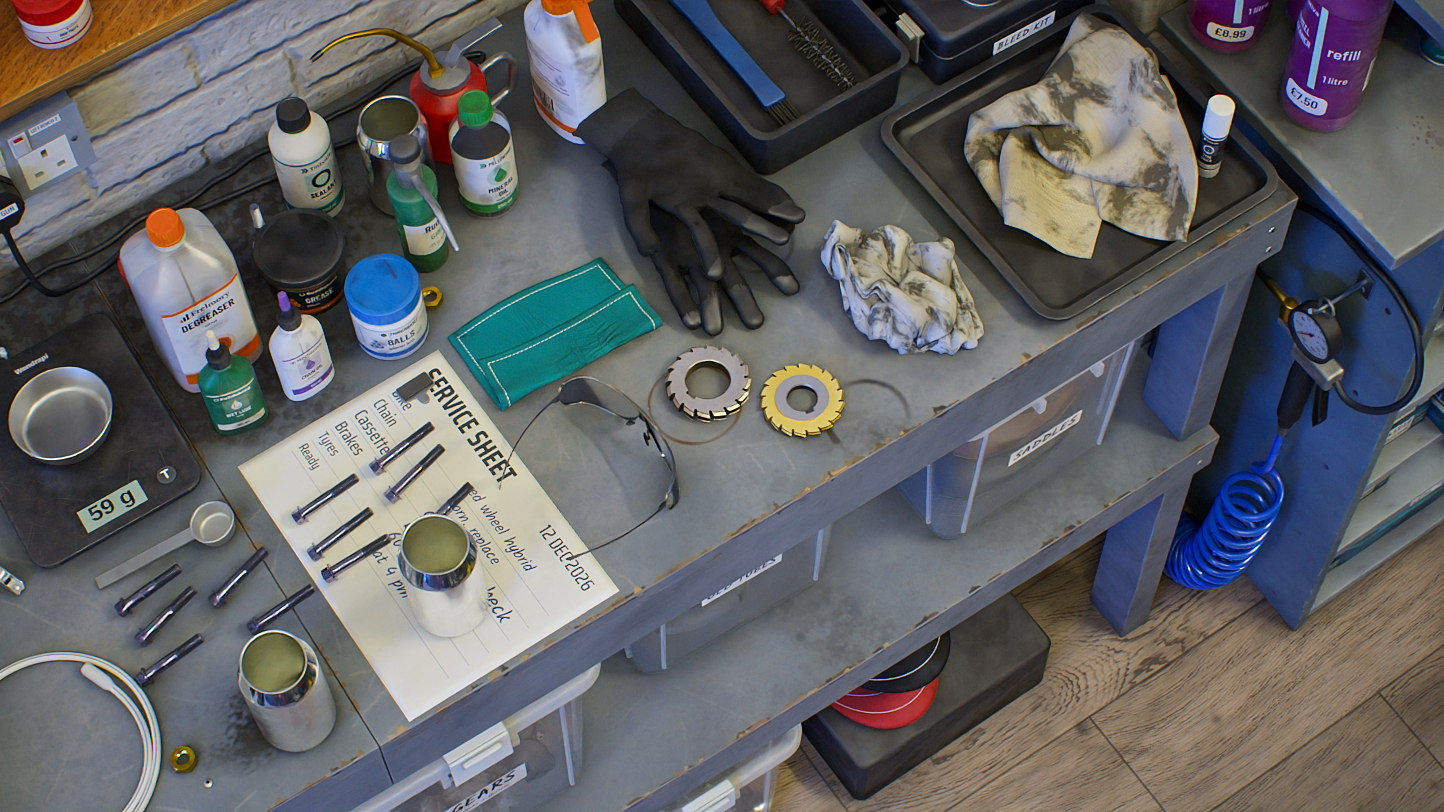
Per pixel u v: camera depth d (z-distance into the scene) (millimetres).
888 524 2500
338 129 2222
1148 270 2097
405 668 1926
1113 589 2916
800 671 2412
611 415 2051
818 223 2155
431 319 2106
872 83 2149
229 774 1878
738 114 2132
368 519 1999
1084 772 2880
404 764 1945
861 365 2074
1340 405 2588
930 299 2065
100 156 2110
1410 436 2696
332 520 1999
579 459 2028
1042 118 2163
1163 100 2138
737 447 2032
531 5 2113
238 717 1904
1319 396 2488
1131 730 2908
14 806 1863
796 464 2022
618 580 1966
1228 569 2845
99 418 2033
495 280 2127
